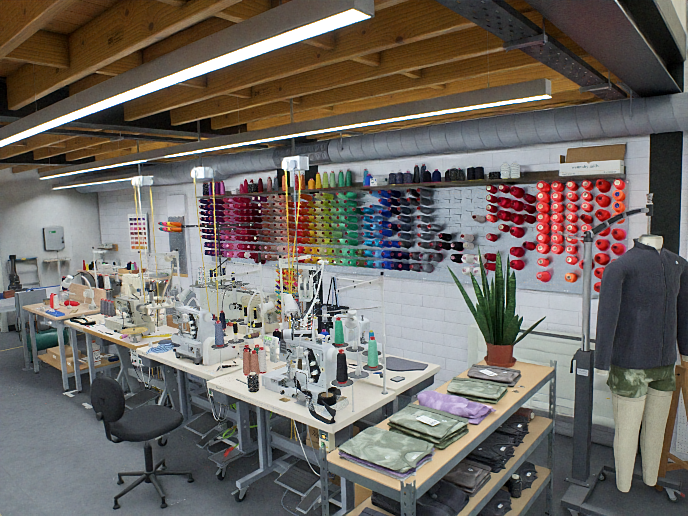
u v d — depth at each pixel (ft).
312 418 8.217
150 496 10.286
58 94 10.713
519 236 12.378
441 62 7.567
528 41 5.624
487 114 12.681
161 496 9.886
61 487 10.648
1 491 10.482
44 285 26.334
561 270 11.965
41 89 8.438
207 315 11.219
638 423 8.383
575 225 11.647
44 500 10.152
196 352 11.114
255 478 10.220
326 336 11.888
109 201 27.393
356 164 15.819
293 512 9.649
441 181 13.901
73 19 6.906
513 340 9.047
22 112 10.187
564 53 6.295
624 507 9.328
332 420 7.924
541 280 12.000
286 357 9.415
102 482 10.845
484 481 7.058
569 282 11.870
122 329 13.615
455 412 6.907
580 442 9.505
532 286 12.472
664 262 8.054
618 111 9.831
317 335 10.827
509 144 11.589
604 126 10.058
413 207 14.525
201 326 11.249
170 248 23.237
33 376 18.043
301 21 3.507
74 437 13.065
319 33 3.676
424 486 5.434
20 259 25.163
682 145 10.134
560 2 4.930
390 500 6.406
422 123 13.941
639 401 8.271
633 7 6.999
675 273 8.116
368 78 8.446
